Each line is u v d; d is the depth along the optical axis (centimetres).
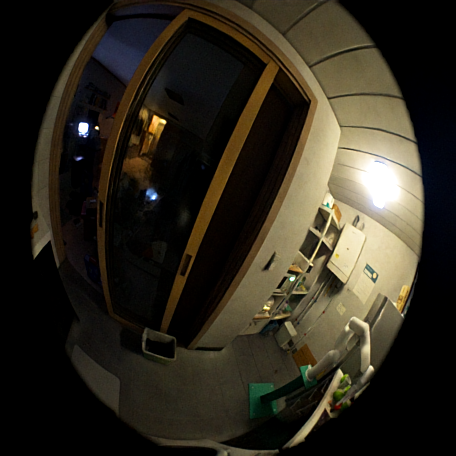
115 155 37.6
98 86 105.8
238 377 78.5
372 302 47.1
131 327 65.8
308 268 128.6
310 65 39.9
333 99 46.2
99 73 82.6
